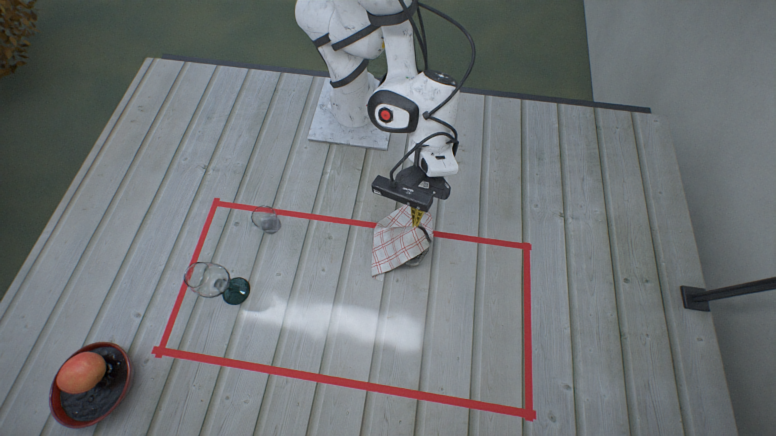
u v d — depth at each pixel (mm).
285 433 803
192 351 877
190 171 1094
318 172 1089
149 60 1293
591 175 1077
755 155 1046
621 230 1002
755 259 1000
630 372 850
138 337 892
